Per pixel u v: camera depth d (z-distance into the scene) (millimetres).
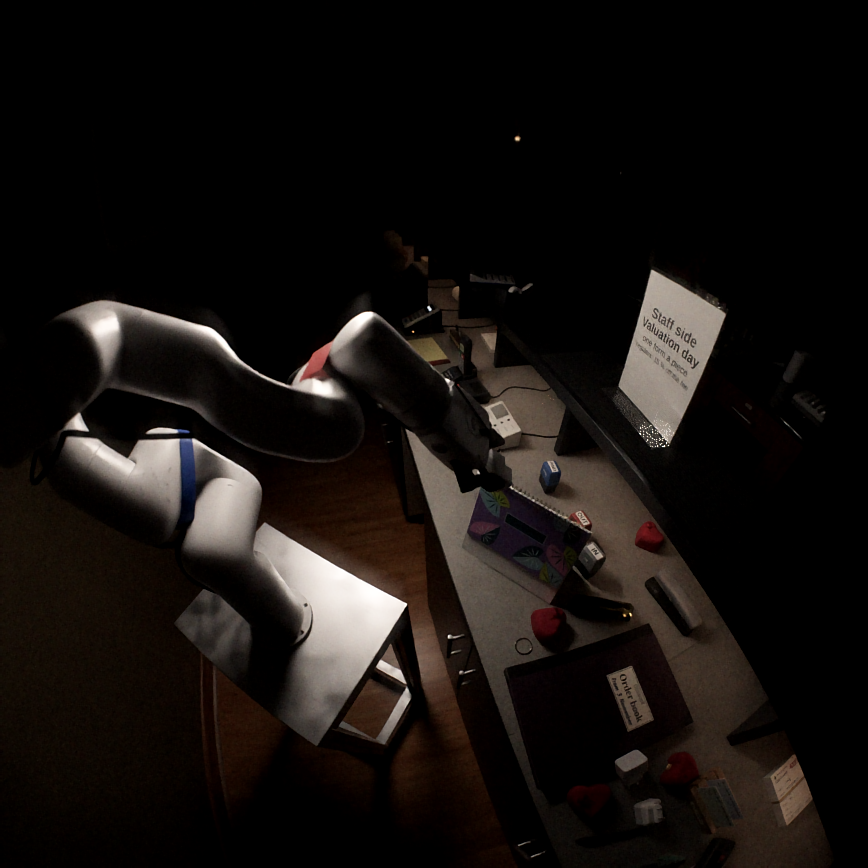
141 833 309
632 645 576
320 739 447
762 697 474
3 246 309
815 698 291
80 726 373
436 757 1032
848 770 167
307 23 1054
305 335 3331
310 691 505
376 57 1892
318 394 321
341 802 868
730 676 524
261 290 2916
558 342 1015
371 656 563
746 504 577
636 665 547
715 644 581
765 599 434
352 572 1591
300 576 666
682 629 606
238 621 578
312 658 548
